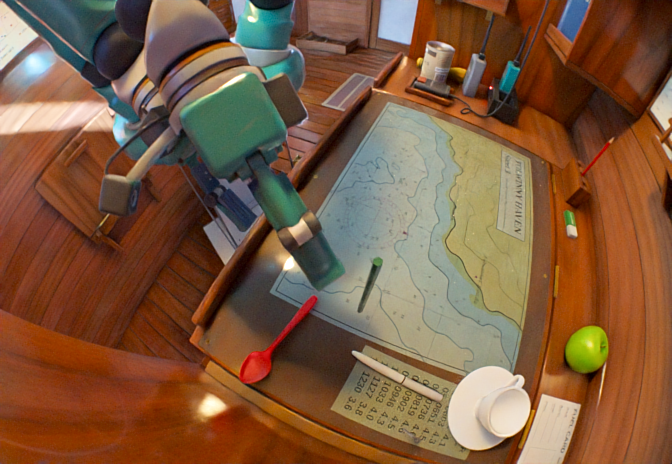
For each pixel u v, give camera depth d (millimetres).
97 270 828
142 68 162
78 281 732
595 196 438
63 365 81
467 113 580
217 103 120
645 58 181
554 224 424
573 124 597
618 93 282
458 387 277
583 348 250
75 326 730
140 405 115
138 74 163
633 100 264
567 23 358
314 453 207
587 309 332
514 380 252
